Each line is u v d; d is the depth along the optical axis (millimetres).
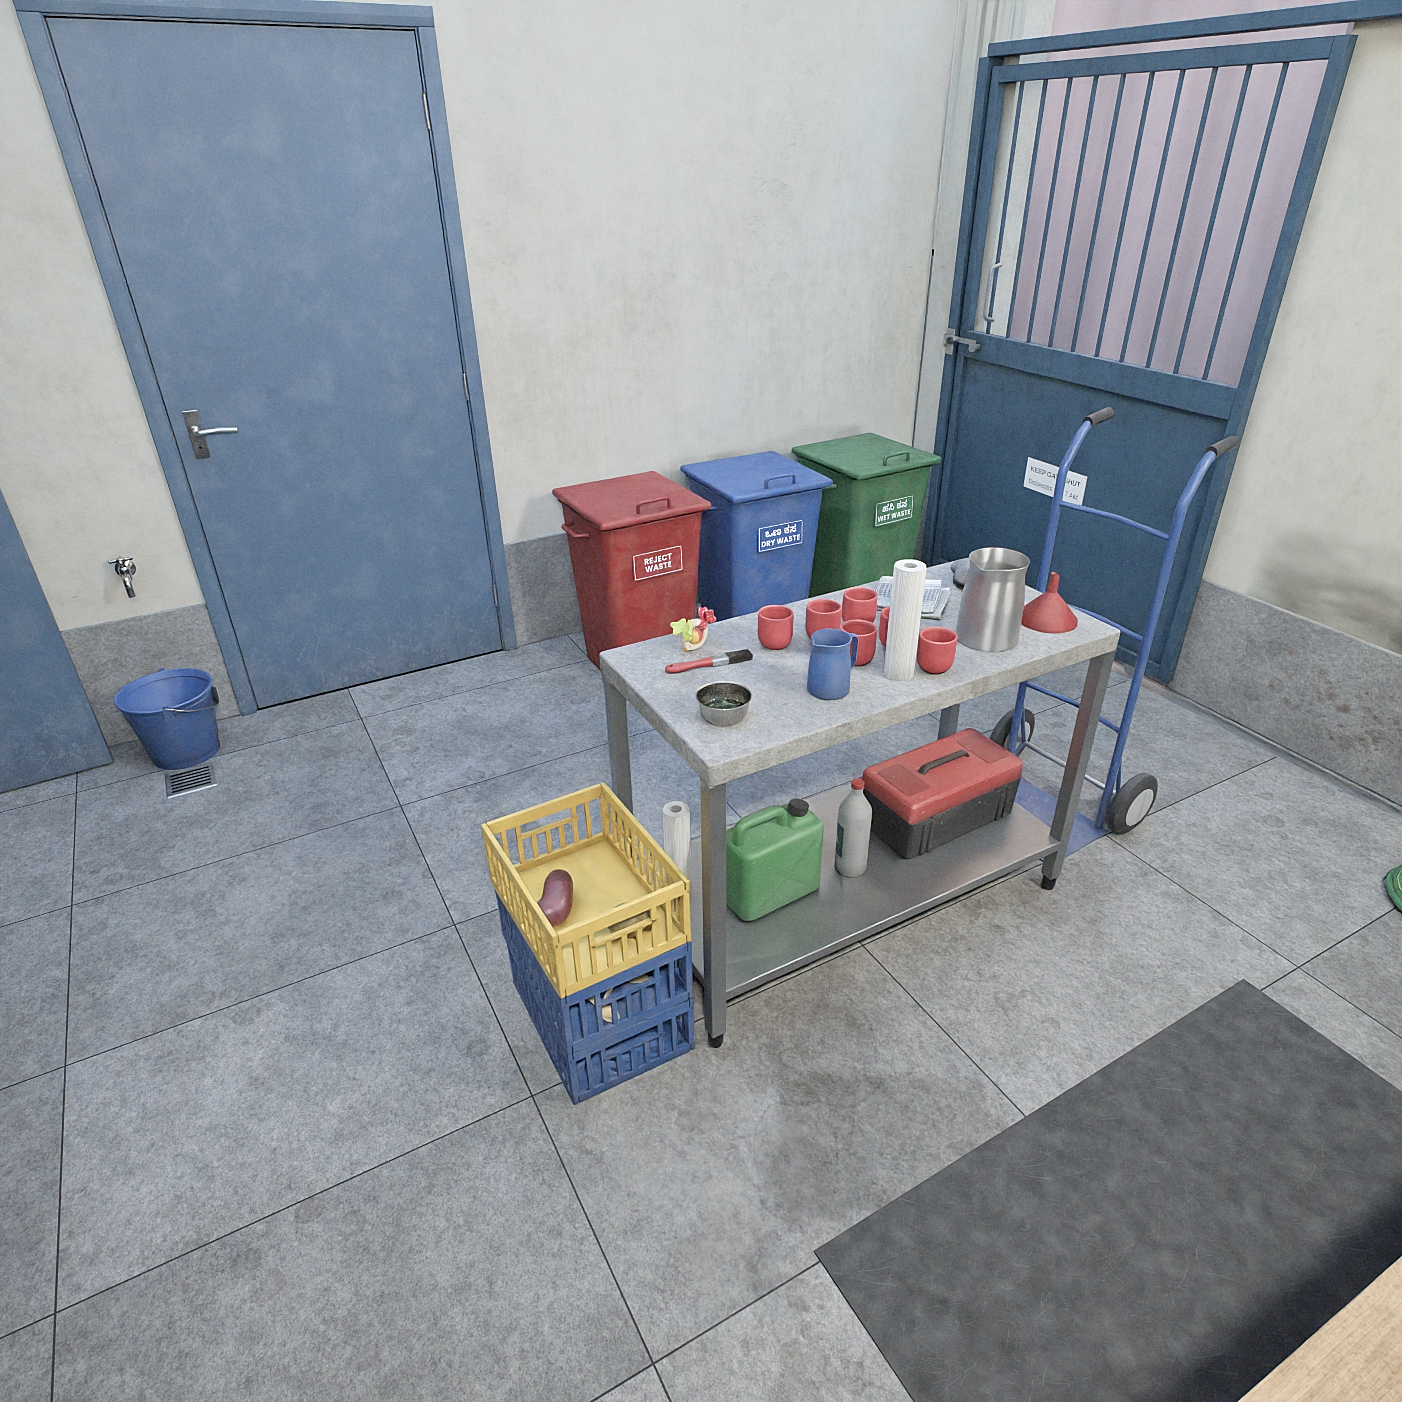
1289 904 2518
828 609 2135
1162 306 3081
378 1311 1665
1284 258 2698
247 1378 1577
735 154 3375
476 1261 1738
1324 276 2683
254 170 2711
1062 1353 1592
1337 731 2991
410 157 2885
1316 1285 1681
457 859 2713
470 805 2934
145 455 2904
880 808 2439
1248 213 2768
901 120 3630
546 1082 2067
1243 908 2507
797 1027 2187
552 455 3554
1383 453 2670
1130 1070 2071
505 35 2866
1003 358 3701
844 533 3765
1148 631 2440
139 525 2983
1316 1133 1936
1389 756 2870
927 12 3485
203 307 2800
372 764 3133
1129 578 3475
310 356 2999
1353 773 2981
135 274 2685
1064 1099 2011
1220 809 2875
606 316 3413
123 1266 1737
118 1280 1716
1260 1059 2092
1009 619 2038
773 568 3595
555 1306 1669
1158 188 2985
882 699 1908
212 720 3148
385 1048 2149
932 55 3571
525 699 3488
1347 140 2546
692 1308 1664
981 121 3482
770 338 3782
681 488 3421
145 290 2714
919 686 1951
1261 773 3034
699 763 1749
